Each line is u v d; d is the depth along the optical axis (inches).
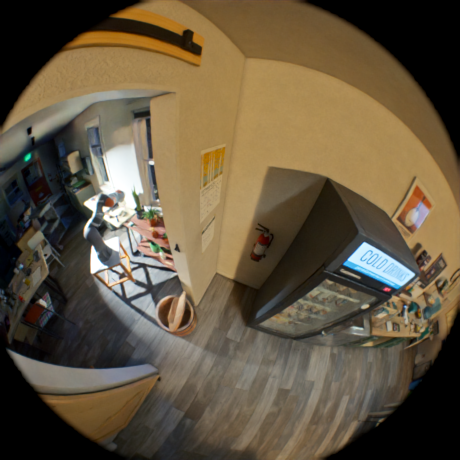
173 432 17.20
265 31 5.87
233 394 37.58
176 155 18.28
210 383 41.18
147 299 66.47
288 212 42.74
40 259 35.98
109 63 3.16
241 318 66.26
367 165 22.51
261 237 48.60
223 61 13.68
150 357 45.53
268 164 35.99
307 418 21.21
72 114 34.81
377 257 13.75
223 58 13.08
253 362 49.85
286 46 8.82
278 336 57.49
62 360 22.15
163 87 9.76
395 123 10.14
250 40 9.46
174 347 51.71
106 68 3.38
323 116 21.40
